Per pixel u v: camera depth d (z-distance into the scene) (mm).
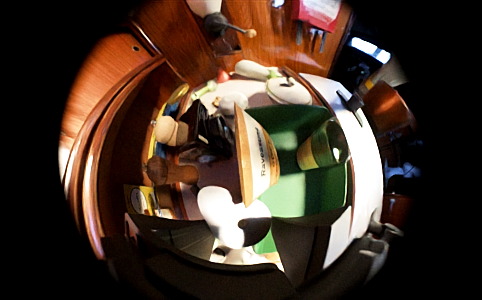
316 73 209
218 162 202
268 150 87
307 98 125
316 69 181
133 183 125
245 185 56
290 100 132
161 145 186
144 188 156
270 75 199
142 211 91
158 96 249
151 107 267
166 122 107
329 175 111
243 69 210
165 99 302
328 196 99
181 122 107
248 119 79
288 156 170
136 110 150
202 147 101
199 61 188
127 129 112
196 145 92
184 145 94
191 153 113
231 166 194
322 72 176
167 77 182
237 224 56
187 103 298
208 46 124
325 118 108
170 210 175
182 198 199
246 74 231
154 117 311
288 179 159
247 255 91
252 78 256
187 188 204
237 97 160
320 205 117
